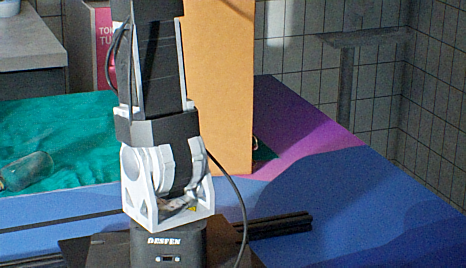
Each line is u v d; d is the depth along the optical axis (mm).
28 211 1151
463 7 2319
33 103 1516
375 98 2626
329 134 1422
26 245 1069
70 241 1026
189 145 909
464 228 1134
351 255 1064
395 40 2164
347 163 1317
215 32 1175
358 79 2580
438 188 2528
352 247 1082
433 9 2446
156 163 892
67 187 1218
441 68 2444
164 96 913
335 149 1366
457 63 2372
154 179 903
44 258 1003
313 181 1256
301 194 1216
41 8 2160
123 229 1112
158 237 917
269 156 1332
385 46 2574
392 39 2160
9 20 1939
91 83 1965
